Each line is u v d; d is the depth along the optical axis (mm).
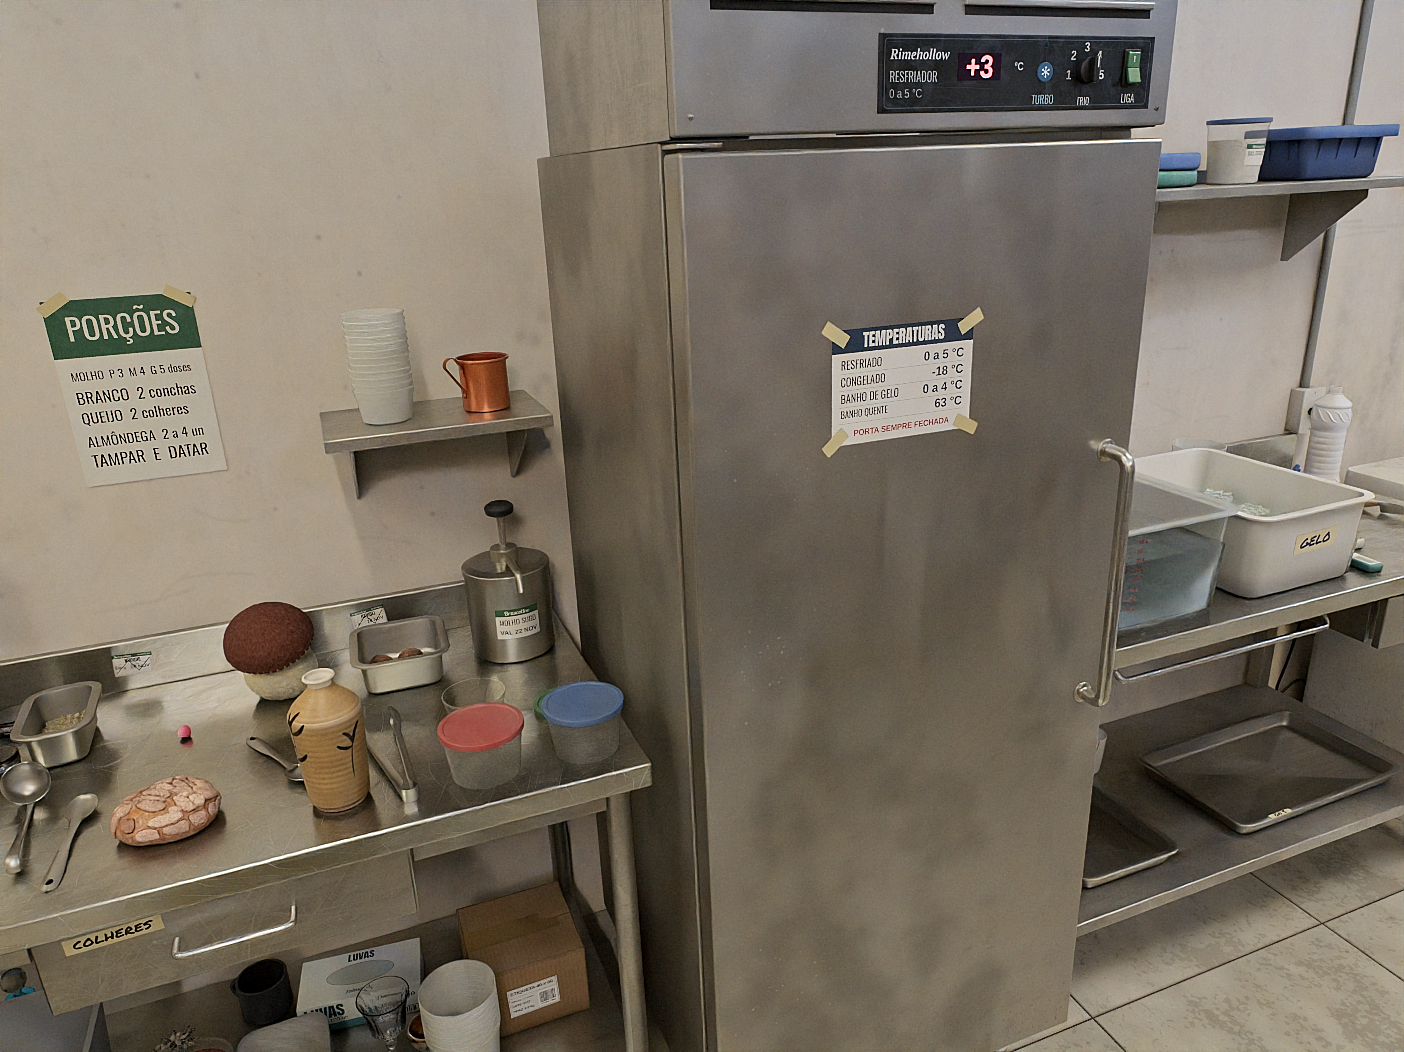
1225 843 2169
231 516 1716
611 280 1390
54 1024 1574
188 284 1587
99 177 1501
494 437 1848
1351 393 2698
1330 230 2463
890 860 1538
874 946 1583
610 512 1601
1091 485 1462
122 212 1525
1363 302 2609
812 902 1503
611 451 1535
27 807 1387
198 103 1520
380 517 1813
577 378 1663
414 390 1768
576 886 2223
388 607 1842
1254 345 2508
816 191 1162
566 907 1881
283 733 1557
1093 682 1590
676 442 1256
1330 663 2746
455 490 1850
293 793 1401
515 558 1752
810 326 1211
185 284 1586
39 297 1518
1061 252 1318
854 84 1142
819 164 1153
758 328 1186
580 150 1430
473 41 1637
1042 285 1322
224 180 1563
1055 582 1493
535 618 1746
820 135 1910
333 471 1758
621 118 1238
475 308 1765
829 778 1441
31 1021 1560
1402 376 2755
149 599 1707
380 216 1663
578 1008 1818
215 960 1303
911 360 1280
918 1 1135
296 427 1713
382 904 1370
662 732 1520
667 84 1079
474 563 1749
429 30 1608
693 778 1424
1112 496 1484
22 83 1433
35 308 1520
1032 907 1701
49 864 1272
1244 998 2068
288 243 1623
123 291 1557
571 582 1995
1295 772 2405
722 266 1146
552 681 1685
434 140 1659
